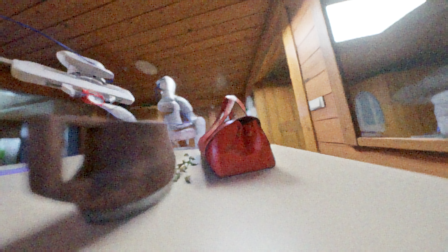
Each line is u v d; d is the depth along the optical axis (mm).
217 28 950
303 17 531
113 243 84
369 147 345
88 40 980
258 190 148
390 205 104
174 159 171
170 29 931
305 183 159
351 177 168
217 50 1193
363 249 68
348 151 409
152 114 2272
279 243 76
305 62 557
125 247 80
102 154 109
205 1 755
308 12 500
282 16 676
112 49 1091
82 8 748
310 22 496
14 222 116
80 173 99
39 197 74
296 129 1333
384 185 139
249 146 260
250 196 135
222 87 2115
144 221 105
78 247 83
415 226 81
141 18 833
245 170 217
